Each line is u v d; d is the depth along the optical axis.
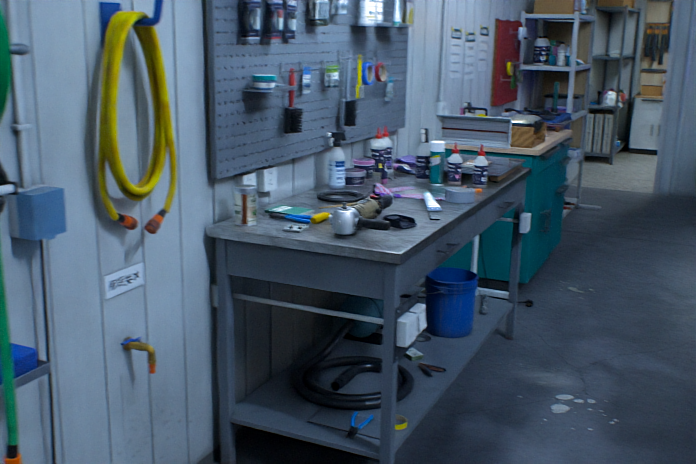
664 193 8.025
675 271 5.455
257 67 2.817
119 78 2.252
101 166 2.160
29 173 1.996
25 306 2.037
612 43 11.006
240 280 2.978
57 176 2.083
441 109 4.766
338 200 3.100
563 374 3.770
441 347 3.540
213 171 2.670
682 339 4.233
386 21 3.816
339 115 3.470
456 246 2.881
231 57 2.662
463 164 3.687
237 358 3.026
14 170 1.952
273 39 2.893
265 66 2.919
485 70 5.652
